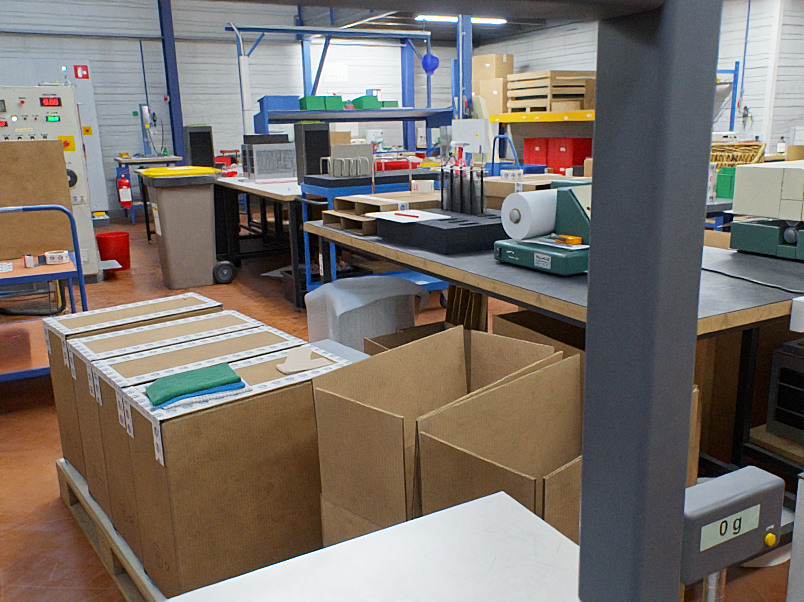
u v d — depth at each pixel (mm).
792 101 8584
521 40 12124
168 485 1651
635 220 661
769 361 2731
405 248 2603
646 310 665
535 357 1789
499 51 12686
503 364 1858
